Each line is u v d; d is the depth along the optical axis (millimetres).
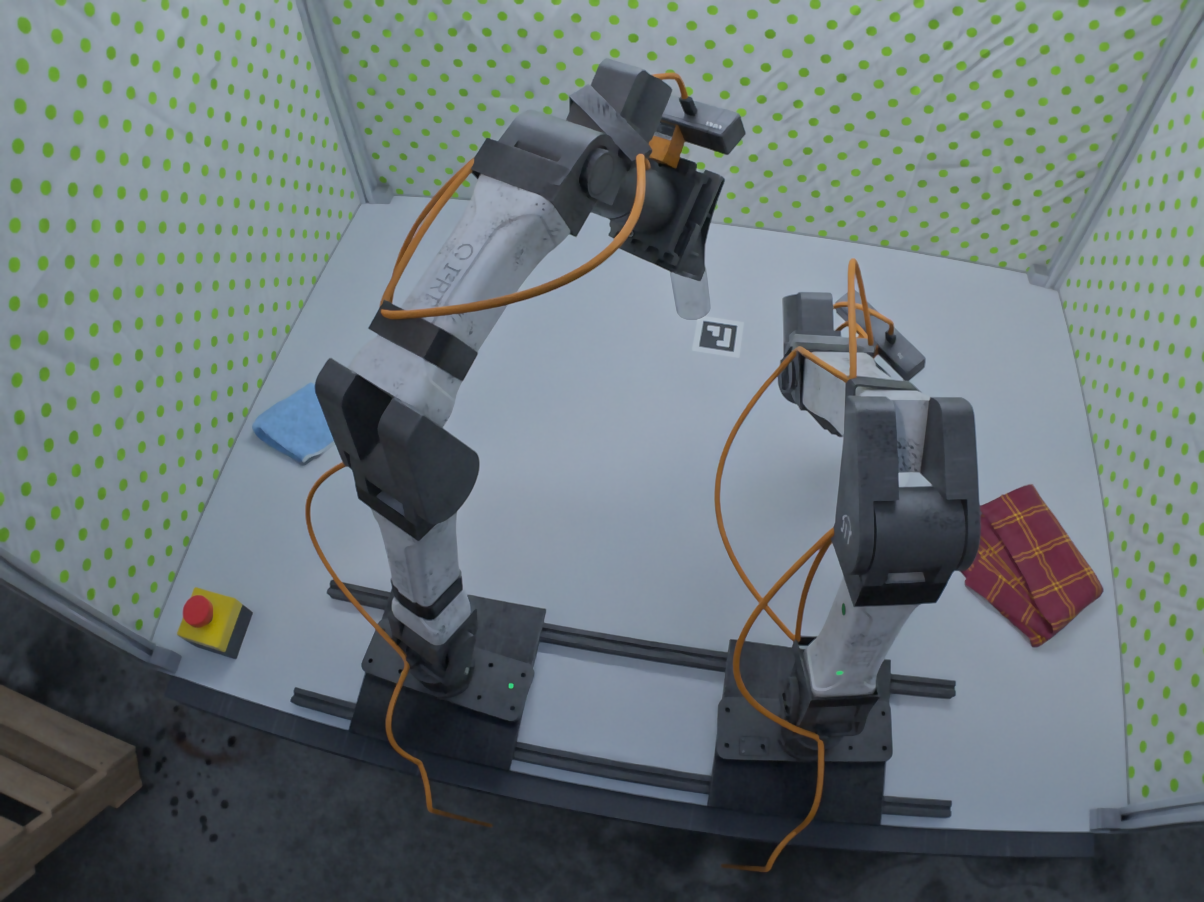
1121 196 936
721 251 1208
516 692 801
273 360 1110
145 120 721
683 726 809
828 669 611
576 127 500
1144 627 773
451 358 482
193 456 936
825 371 635
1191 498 719
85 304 691
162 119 749
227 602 843
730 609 883
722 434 1016
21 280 593
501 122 1141
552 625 858
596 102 535
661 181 620
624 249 680
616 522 950
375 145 1220
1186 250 765
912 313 1128
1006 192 1050
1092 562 888
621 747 799
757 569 909
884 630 549
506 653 835
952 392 1044
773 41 934
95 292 704
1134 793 707
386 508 547
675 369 1078
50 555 678
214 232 903
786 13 893
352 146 1192
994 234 1126
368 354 476
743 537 933
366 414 500
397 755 799
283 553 937
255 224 995
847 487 503
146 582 855
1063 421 1011
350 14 995
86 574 739
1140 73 811
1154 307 840
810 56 941
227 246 939
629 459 1000
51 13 548
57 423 674
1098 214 999
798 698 672
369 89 1117
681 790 766
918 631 855
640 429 1025
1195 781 609
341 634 876
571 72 1040
